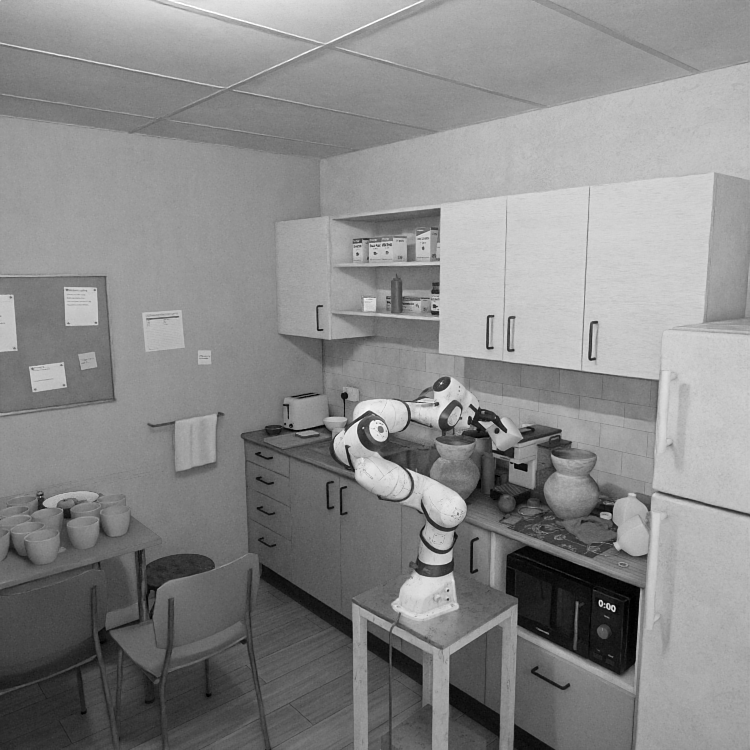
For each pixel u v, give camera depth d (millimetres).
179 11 1674
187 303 3411
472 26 1787
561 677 2214
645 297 2104
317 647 3156
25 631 2074
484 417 2300
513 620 2098
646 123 2368
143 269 3237
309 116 2807
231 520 3741
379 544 2890
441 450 2574
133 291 3217
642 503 2291
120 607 3362
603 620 2093
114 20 1731
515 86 2368
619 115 2441
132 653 2319
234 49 1960
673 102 2288
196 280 3429
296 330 3648
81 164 2992
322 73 2203
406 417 2059
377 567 2919
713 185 1912
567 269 2308
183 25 1769
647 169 2383
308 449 3370
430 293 3271
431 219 3211
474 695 2541
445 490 1986
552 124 2658
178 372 3422
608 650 2091
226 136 3208
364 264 3173
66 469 3105
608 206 2166
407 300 3153
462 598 2104
